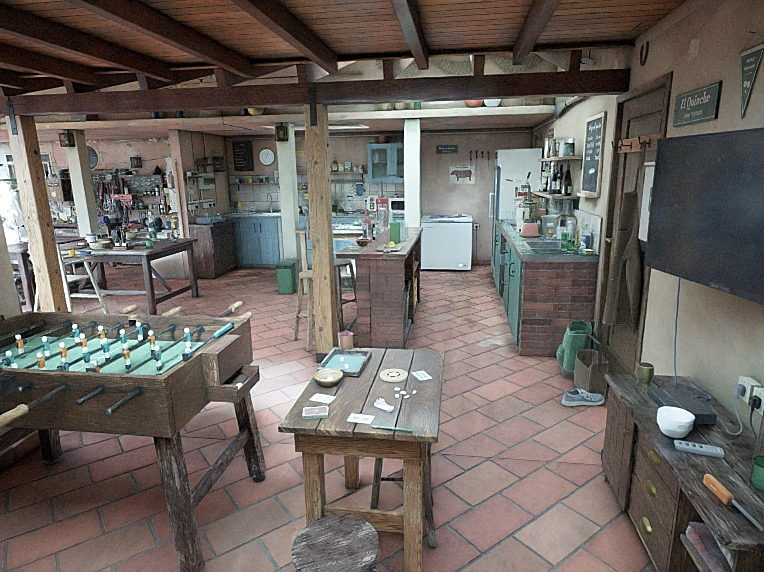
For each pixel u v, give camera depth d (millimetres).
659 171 2007
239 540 2168
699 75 2354
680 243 1890
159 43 3138
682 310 2486
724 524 1383
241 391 2025
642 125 3180
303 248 6371
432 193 8150
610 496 2417
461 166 7979
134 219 9055
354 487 2500
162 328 2487
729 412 2008
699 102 2324
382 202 6100
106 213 9073
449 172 8029
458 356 4260
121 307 6027
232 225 8051
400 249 4234
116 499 2455
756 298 1538
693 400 2018
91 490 2528
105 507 2398
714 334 2174
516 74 3421
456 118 6195
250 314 2647
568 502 2378
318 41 3064
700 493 1515
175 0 2365
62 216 9215
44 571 2015
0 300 2690
